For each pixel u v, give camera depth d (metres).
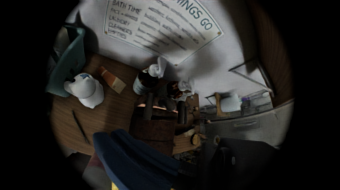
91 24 0.103
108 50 0.211
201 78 0.359
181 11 0.114
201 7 0.098
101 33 0.143
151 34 0.173
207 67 0.282
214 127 1.445
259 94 0.435
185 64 0.282
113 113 0.204
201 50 0.213
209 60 0.247
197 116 0.459
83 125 0.126
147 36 0.178
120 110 0.222
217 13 0.102
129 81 0.274
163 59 0.157
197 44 0.193
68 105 0.106
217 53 0.211
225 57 0.219
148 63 0.287
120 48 0.211
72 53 0.083
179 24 0.145
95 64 0.200
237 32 0.126
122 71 0.266
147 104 0.115
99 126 0.161
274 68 0.079
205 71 0.307
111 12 0.096
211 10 0.100
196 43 0.190
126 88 0.259
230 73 0.276
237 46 0.165
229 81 0.354
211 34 0.155
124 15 0.113
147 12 0.116
